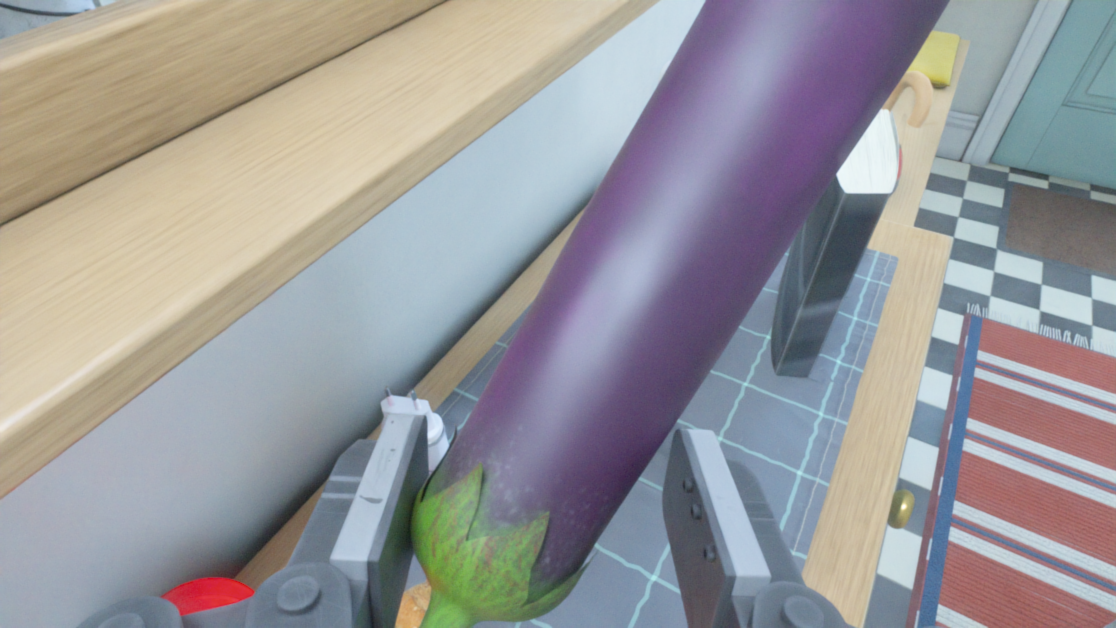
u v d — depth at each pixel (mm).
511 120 537
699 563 99
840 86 117
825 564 383
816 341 457
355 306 445
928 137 1470
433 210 486
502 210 575
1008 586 1160
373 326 470
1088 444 1369
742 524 96
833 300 426
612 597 373
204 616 79
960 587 1161
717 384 486
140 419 329
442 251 515
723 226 110
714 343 112
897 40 122
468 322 591
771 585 84
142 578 365
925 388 1505
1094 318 1649
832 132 118
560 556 100
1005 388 1486
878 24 119
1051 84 1960
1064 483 1305
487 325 544
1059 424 1408
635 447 105
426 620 104
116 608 73
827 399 471
